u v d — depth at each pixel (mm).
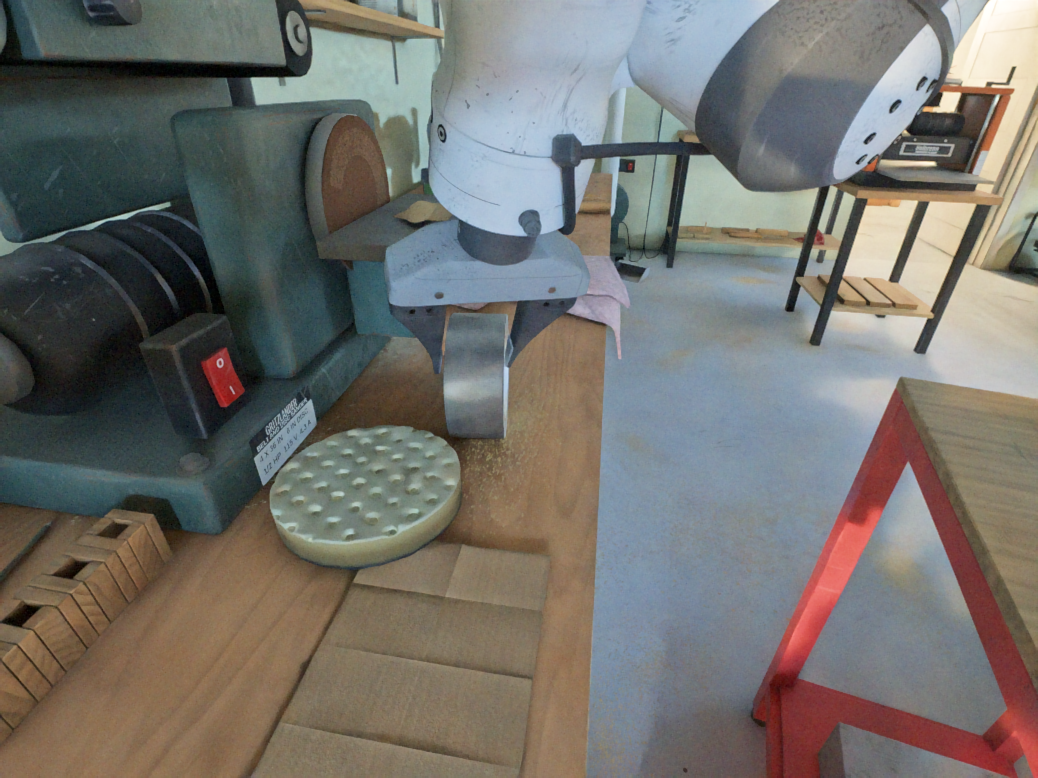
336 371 523
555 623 319
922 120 2101
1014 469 485
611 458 1736
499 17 191
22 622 282
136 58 343
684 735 997
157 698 276
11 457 375
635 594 1276
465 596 330
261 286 421
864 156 210
